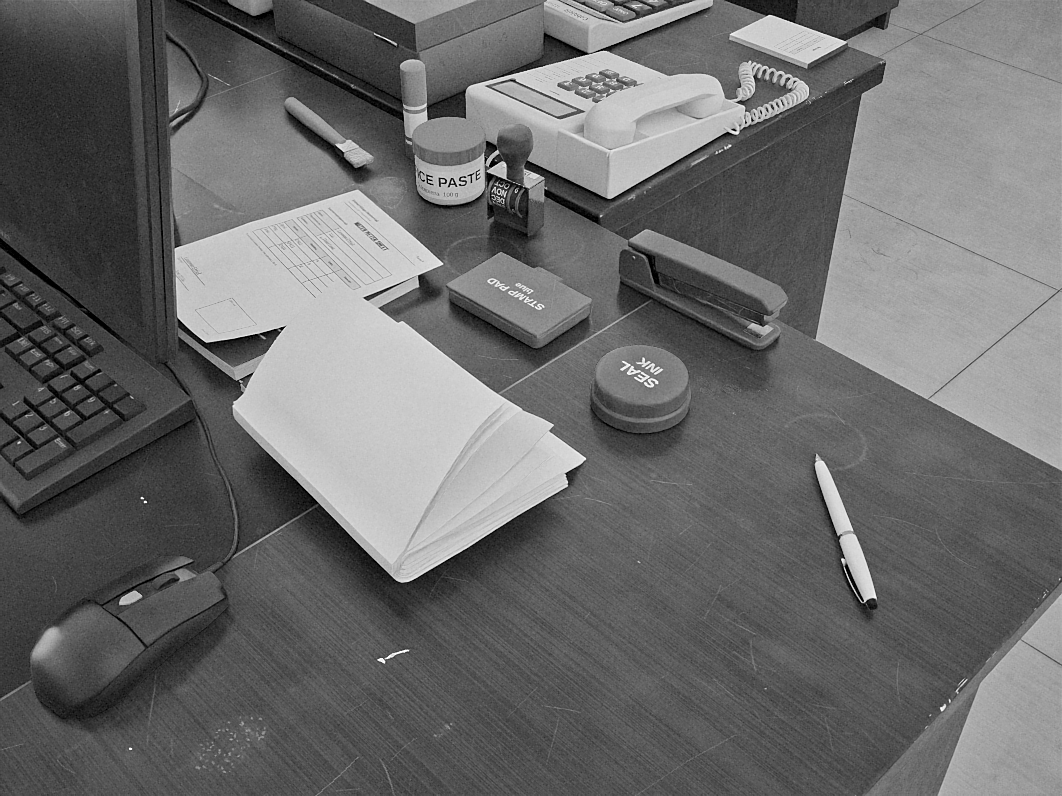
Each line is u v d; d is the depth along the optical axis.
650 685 0.718
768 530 0.813
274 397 0.830
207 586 0.750
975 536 0.809
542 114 1.145
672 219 1.213
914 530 0.813
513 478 0.780
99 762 0.678
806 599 0.768
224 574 0.782
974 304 2.285
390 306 1.001
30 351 0.917
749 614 0.759
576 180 1.138
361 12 1.250
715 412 0.902
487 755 0.682
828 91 1.294
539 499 0.808
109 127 0.792
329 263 1.022
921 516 0.823
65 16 0.785
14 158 0.909
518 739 0.690
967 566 0.789
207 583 0.752
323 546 0.801
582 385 0.925
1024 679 1.642
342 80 1.310
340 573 0.783
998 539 0.807
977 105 2.886
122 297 0.858
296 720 0.699
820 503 0.832
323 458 0.791
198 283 0.998
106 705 0.701
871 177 2.634
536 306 0.974
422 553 0.760
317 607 0.762
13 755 0.681
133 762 0.678
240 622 0.753
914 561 0.792
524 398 0.914
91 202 0.844
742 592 0.772
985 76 3.001
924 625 0.753
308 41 1.345
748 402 0.911
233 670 0.725
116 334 0.971
